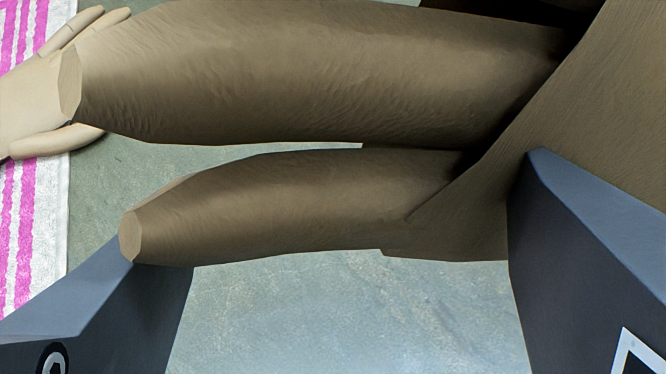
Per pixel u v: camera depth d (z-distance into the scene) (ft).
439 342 1.062
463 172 0.333
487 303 1.047
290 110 0.260
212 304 1.290
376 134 0.297
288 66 0.246
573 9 0.279
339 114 0.273
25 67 1.692
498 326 1.028
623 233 0.231
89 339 0.281
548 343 0.280
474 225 0.348
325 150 0.311
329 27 0.248
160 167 1.475
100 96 0.225
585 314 0.246
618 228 0.235
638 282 0.210
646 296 0.206
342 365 1.125
